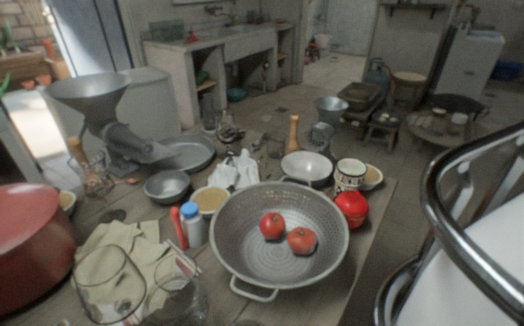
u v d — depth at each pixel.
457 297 0.284
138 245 0.648
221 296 0.561
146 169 0.934
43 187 0.592
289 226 0.696
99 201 0.798
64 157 2.433
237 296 0.562
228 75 3.824
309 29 5.396
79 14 2.717
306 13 3.712
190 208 0.623
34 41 4.418
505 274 0.180
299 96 3.740
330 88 4.033
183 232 0.629
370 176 0.849
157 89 1.994
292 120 0.912
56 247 0.546
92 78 0.853
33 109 3.324
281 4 3.724
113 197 0.813
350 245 0.672
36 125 2.961
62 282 0.585
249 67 3.874
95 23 2.592
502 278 0.179
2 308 0.500
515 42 4.398
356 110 2.579
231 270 0.488
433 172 0.276
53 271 0.546
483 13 4.446
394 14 3.053
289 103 3.525
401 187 2.112
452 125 2.390
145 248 0.646
